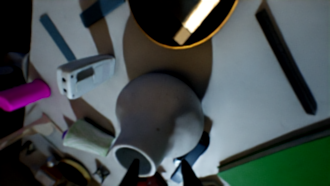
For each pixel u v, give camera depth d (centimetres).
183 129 19.0
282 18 17.6
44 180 67.2
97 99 35.4
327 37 17.3
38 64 36.4
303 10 16.9
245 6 18.2
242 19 18.8
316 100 20.5
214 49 21.6
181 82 20.9
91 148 35.7
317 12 16.6
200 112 20.3
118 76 29.9
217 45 21.2
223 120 26.7
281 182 26.8
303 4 16.6
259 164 26.5
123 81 30.1
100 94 34.2
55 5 27.0
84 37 28.2
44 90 38.3
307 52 18.4
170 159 37.0
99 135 36.9
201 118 20.4
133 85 20.9
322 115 21.2
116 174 50.5
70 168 55.6
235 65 21.7
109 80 31.2
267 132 25.0
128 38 25.3
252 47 19.9
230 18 19.2
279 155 24.4
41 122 45.3
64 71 19.0
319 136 21.6
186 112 18.9
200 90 25.4
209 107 26.4
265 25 17.9
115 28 25.2
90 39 27.9
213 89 24.6
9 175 74.6
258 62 20.5
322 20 16.8
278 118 23.3
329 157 21.9
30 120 52.3
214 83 24.0
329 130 21.3
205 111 27.1
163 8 19.2
